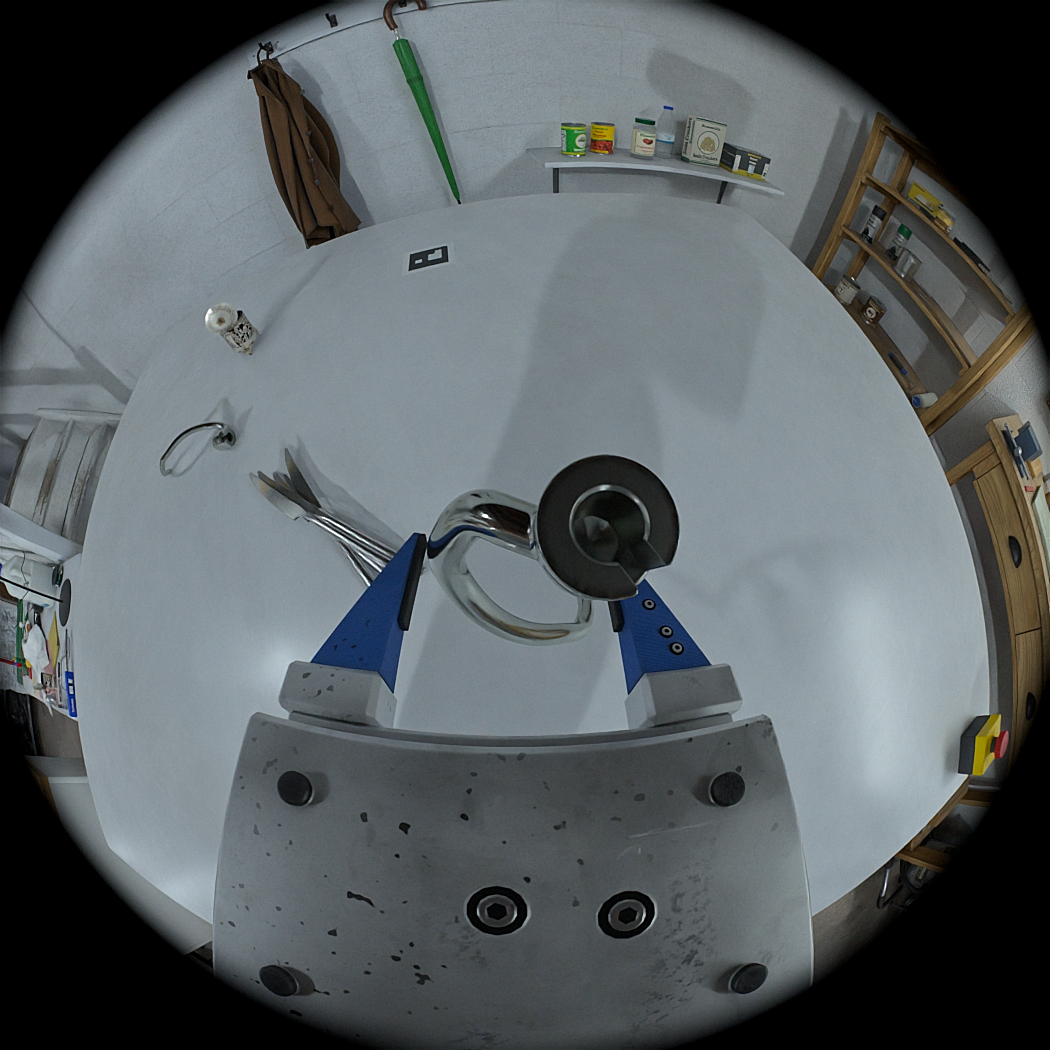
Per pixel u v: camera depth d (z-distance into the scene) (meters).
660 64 0.427
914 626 0.242
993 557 0.584
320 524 0.315
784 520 0.304
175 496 0.369
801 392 0.360
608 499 0.070
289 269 0.563
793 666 0.254
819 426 0.341
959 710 0.181
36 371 0.501
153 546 0.343
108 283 0.542
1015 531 0.318
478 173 0.847
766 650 0.263
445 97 0.550
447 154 0.755
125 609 0.311
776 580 0.285
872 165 0.418
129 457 0.420
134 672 0.277
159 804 0.207
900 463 0.316
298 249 0.919
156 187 0.378
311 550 0.324
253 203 0.669
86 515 0.928
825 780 0.205
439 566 0.100
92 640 0.292
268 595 0.310
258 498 0.352
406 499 0.337
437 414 0.370
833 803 0.192
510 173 0.864
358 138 0.611
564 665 0.276
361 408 0.383
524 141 0.749
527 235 0.508
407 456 0.354
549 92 0.572
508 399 0.371
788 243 1.120
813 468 0.322
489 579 0.305
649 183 0.921
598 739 0.060
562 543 0.062
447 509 0.086
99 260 0.429
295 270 0.555
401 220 0.585
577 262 0.466
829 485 0.313
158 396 0.470
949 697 0.195
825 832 0.180
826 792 0.200
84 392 0.848
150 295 0.732
